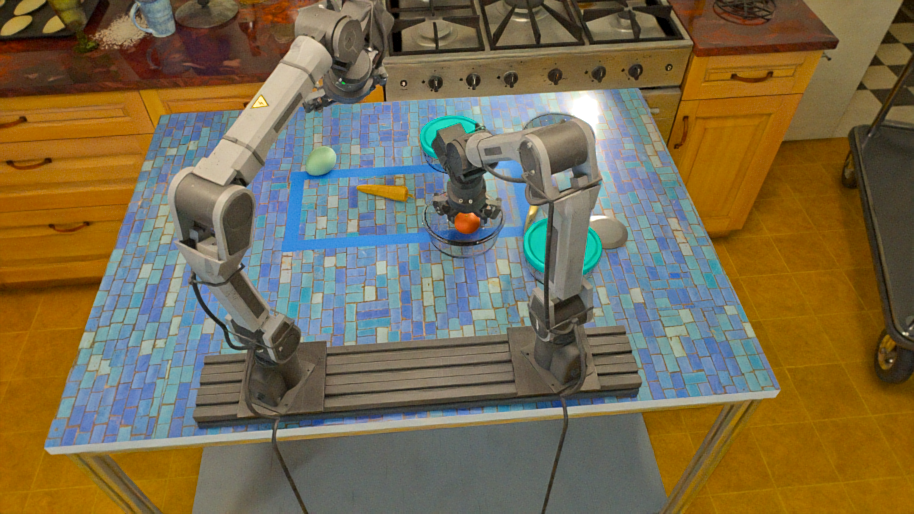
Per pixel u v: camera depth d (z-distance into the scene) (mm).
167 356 1182
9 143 1913
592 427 1816
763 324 2322
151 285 1292
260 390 1028
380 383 1095
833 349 2250
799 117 2908
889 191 2347
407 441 1794
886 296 2046
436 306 1251
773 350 2249
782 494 1918
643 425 1819
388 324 1224
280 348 967
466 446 1782
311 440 1798
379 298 1266
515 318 1231
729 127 2114
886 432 2044
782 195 2762
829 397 2127
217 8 1997
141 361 1175
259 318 926
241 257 826
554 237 900
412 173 1506
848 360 2220
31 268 2308
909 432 2043
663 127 2071
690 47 1891
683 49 1891
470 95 1950
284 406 1055
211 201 753
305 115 1658
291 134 1607
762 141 2175
